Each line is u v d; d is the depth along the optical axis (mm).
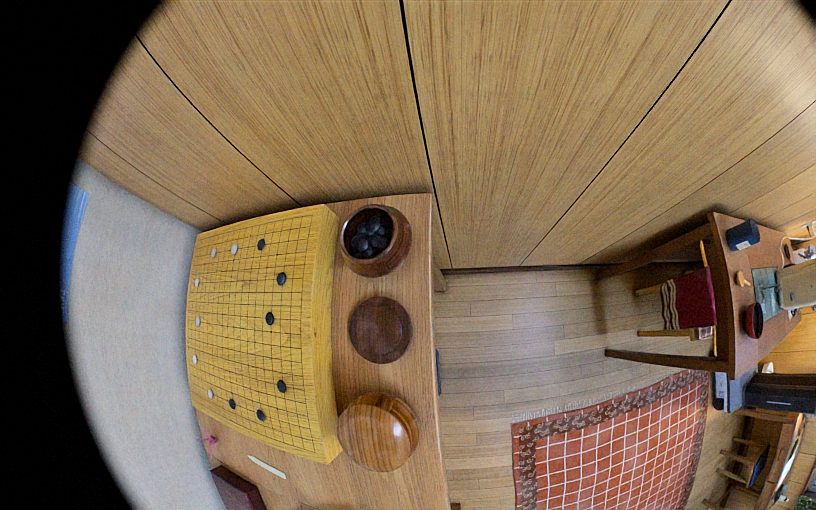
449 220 589
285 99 171
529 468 953
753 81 90
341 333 356
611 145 311
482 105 249
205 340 261
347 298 370
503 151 342
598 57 164
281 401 262
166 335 226
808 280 203
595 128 279
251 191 319
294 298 302
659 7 78
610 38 136
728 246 434
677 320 582
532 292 1166
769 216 439
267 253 314
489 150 339
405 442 250
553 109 253
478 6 119
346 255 307
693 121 214
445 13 125
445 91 223
